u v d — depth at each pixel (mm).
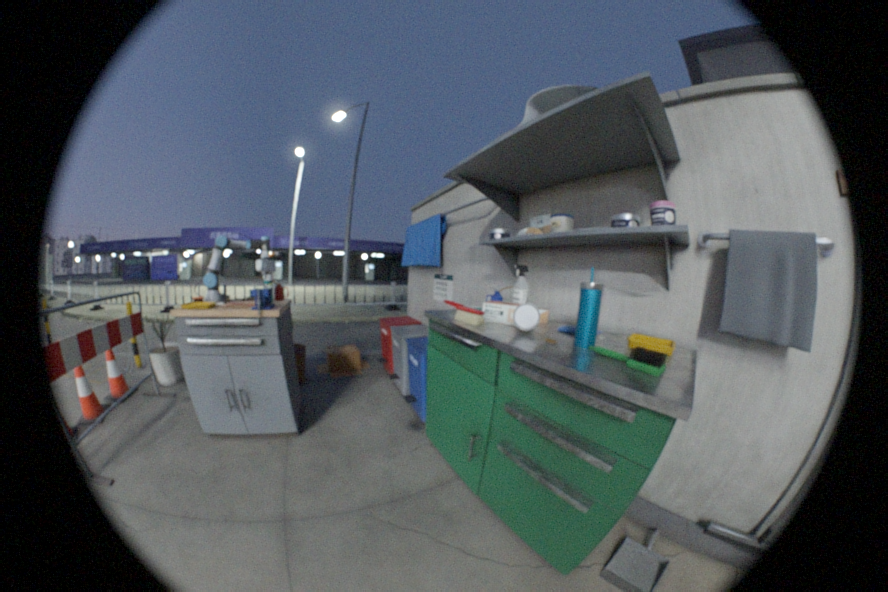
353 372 2197
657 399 293
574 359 533
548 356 562
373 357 2685
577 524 377
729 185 357
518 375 649
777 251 209
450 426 998
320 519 591
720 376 405
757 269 274
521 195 1269
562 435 473
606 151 633
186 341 704
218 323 797
